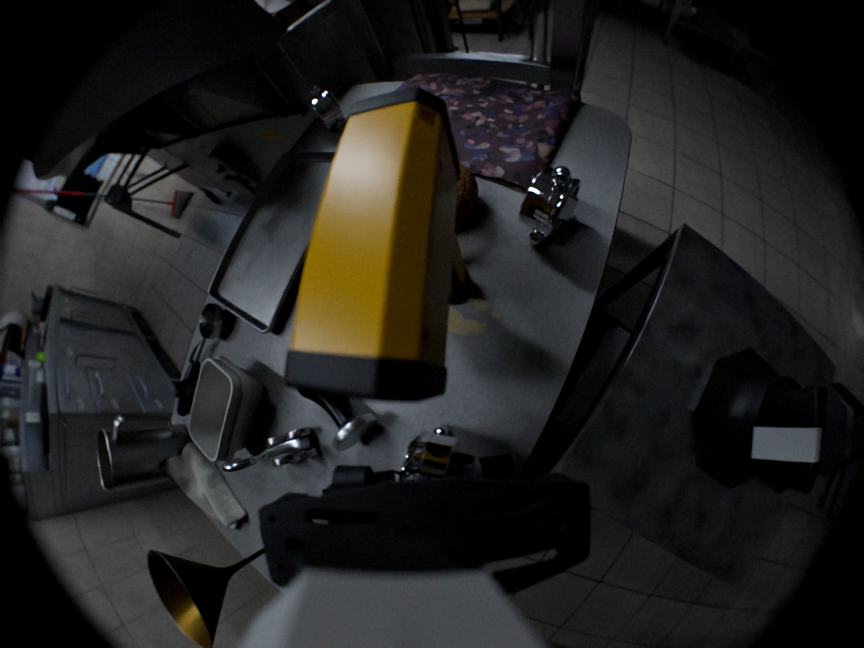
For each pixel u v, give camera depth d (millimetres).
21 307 692
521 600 772
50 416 405
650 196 905
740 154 781
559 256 257
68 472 452
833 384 101
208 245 1551
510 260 268
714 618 485
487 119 300
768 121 712
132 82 129
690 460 260
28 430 384
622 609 652
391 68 400
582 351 762
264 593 822
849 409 75
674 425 276
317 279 93
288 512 91
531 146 269
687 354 285
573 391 722
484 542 104
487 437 246
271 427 306
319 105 315
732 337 266
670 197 879
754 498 211
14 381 443
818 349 203
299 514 91
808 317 601
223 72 269
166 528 800
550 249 260
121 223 1357
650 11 1055
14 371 463
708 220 818
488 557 90
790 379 170
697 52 898
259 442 307
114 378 844
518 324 257
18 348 668
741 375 248
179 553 734
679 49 941
